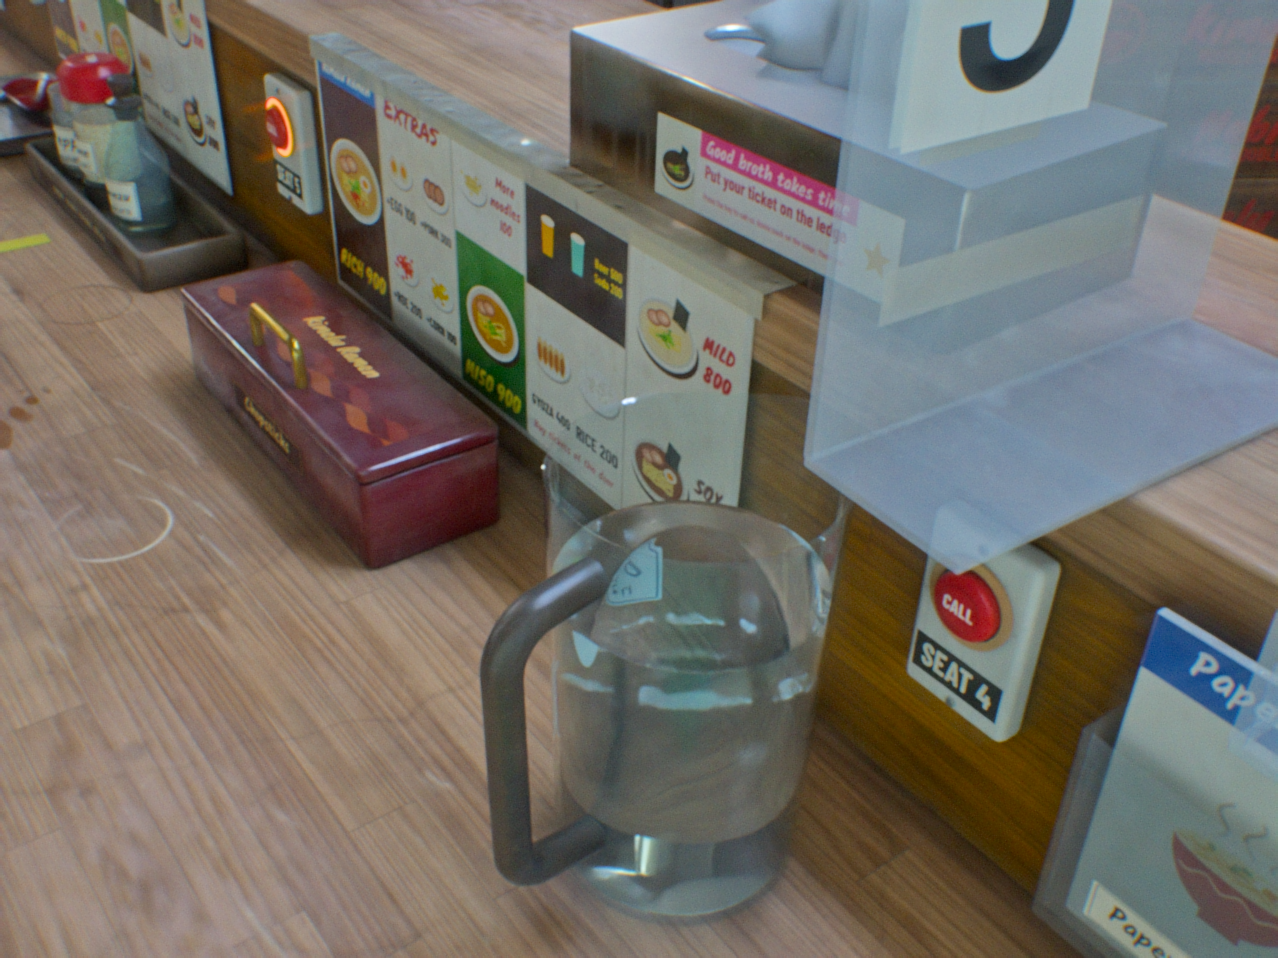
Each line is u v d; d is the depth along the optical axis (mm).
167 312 964
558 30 886
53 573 712
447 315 819
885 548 562
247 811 580
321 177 926
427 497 719
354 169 862
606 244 651
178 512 761
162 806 581
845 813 590
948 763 572
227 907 538
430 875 554
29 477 785
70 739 612
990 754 549
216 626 680
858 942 534
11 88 1308
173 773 597
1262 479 458
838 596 598
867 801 596
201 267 1002
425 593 707
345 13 901
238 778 595
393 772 601
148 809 579
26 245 1048
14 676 645
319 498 751
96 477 787
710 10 682
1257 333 549
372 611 694
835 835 579
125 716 625
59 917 532
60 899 539
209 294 844
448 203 772
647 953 526
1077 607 485
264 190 1022
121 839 565
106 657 658
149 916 534
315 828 573
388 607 697
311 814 579
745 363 591
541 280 713
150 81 1143
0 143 1182
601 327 679
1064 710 507
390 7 918
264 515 761
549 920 538
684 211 620
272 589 706
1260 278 594
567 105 761
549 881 554
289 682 648
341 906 540
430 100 761
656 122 615
